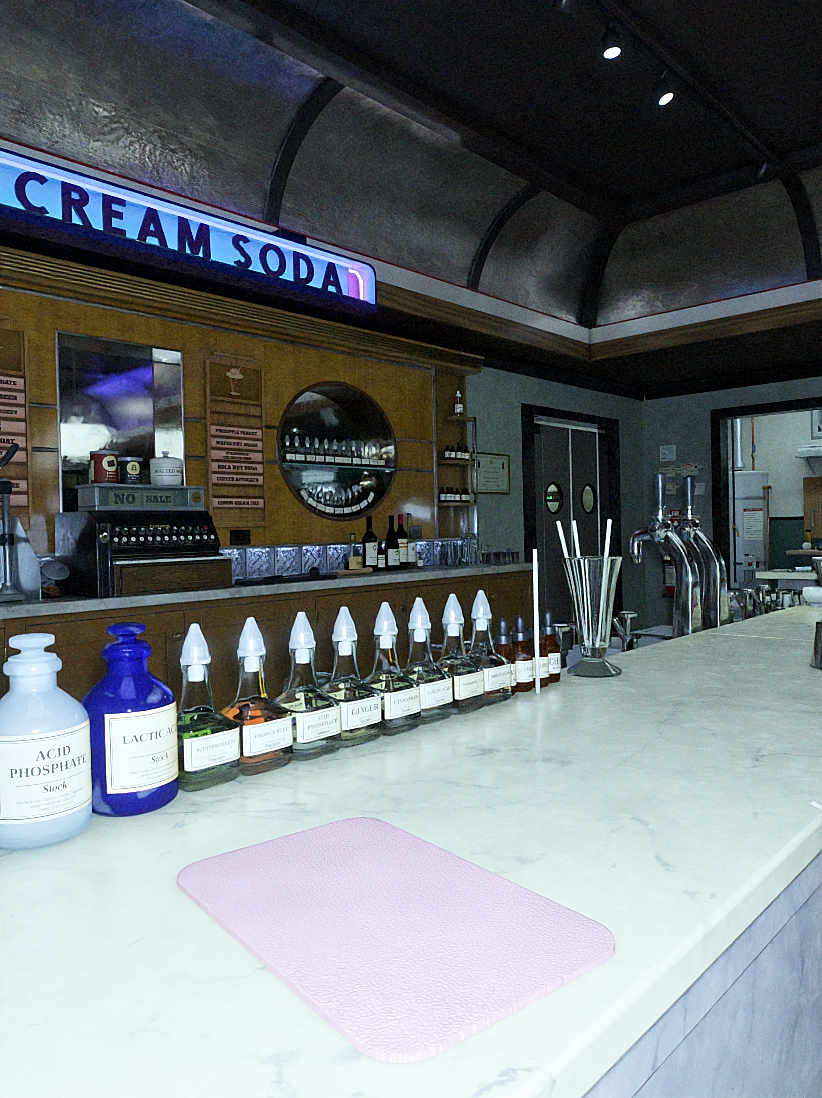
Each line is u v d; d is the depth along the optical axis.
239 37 3.035
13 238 3.064
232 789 0.704
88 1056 0.345
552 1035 0.352
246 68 3.185
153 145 3.223
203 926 0.459
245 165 3.519
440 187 4.219
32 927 0.461
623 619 6.684
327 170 3.783
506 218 4.631
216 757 0.711
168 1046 0.351
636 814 0.620
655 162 4.223
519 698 1.051
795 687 1.076
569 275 5.386
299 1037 0.355
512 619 4.625
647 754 0.781
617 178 4.410
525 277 5.113
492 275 4.902
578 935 0.431
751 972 0.602
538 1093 0.323
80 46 2.858
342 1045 0.349
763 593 2.267
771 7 2.957
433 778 0.722
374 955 0.416
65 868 0.543
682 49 3.213
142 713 0.640
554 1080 0.331
